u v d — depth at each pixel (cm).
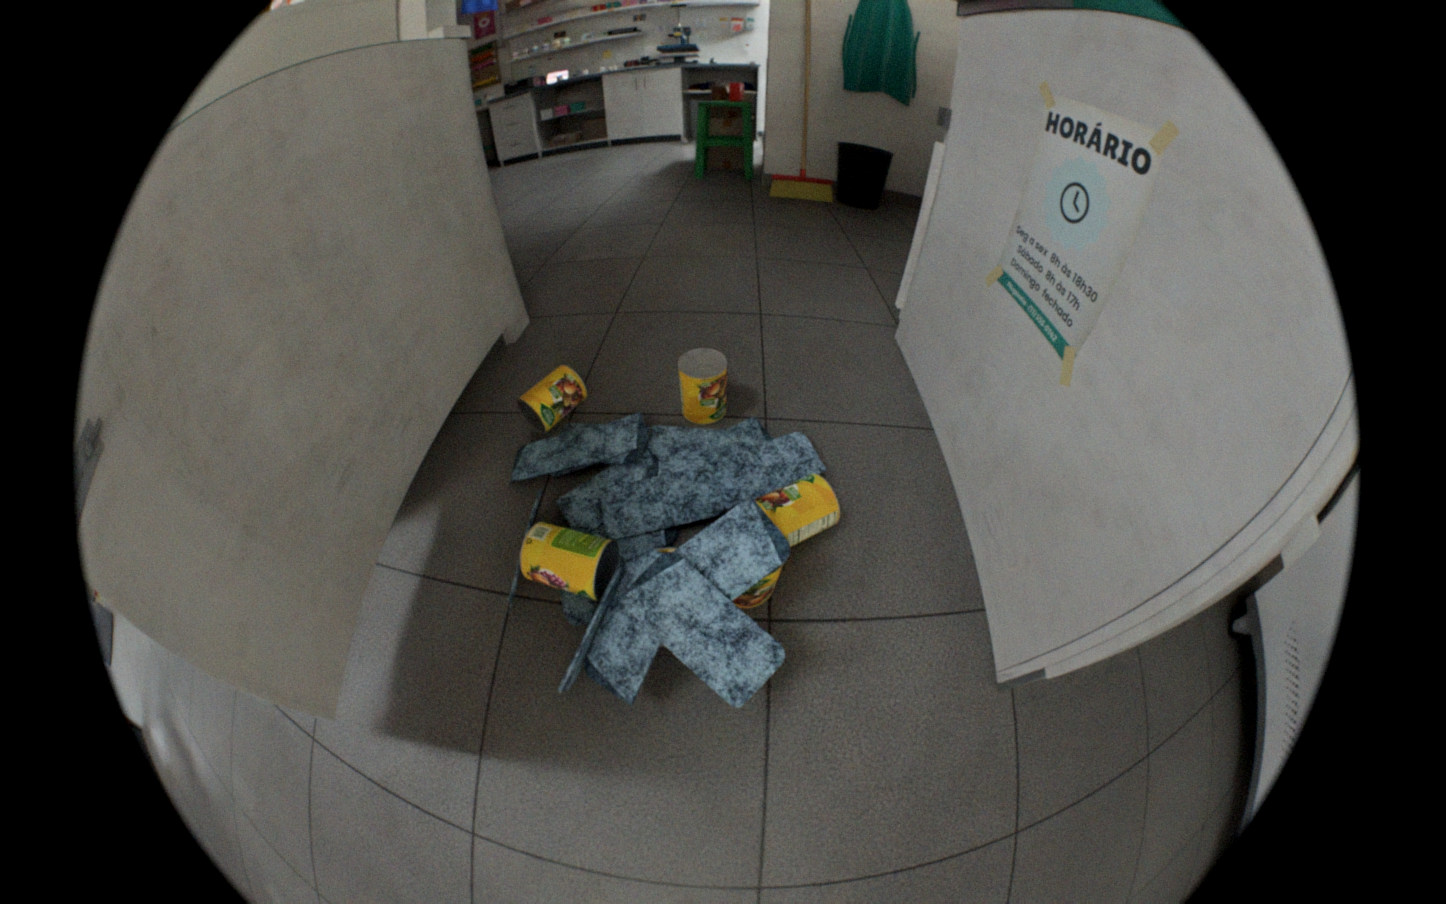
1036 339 36.7
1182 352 15.4
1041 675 30.8
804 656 43.6
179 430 10.5
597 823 30.6
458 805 29.0
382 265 37.0
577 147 310.3
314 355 28.8
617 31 226.3
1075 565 29.5
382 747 31.3
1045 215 29.9
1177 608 14.9
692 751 36.7
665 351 78.9
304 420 28.5
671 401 69.8
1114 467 25.1
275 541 23.9
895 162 150.9
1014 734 33.9
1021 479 40.8
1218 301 9.9
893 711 38.5
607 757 35.8
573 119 324.6
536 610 46.6
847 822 30.5
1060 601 30.9
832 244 118.9
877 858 26.9
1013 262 38.6
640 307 90.3
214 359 14.2
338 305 31.0
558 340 82.7
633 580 39.9
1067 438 32.3
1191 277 12.3
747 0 197.1
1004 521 43.9
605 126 301.7
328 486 32.9
